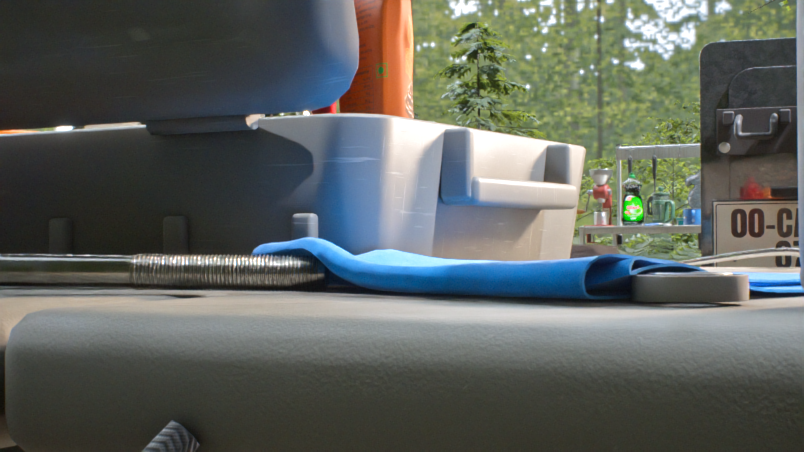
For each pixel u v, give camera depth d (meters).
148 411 0.337
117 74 0.523
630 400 0.275
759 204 2.647
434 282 0.397
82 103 0.536
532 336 0.290
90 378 0.346
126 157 0.555
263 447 0.320
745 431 0.263
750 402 0.263
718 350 0.269
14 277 0.458
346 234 0.512
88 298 0.430
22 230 0.588
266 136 0.520
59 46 0.538
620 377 0.276
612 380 0.277
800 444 0.258
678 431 0.270
